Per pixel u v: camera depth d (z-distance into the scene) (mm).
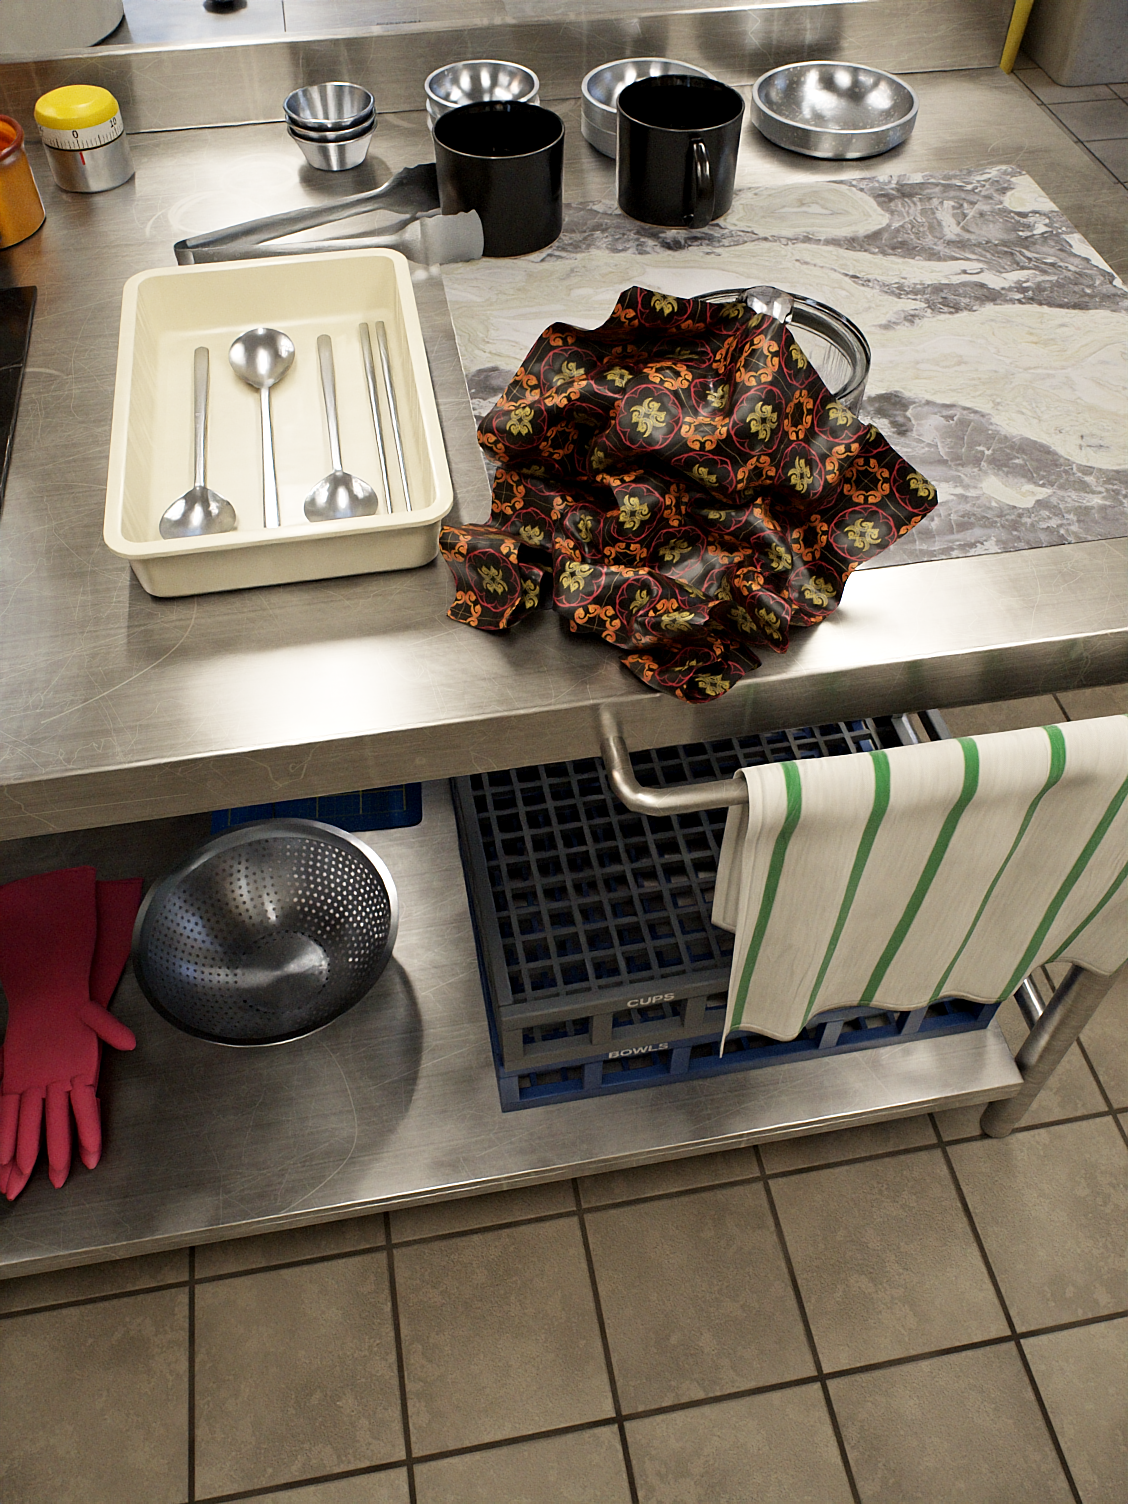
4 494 738
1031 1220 1310
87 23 1128
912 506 664
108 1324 1241
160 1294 1260
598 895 1241
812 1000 797
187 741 617
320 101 1000
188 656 654
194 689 639
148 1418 1187
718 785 636
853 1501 1145
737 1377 1212
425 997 1296
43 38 1104
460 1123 1210
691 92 940
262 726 623
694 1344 1232
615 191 975
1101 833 704
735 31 1062
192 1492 1148
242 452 759
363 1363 1220
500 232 890
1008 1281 1270
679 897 1376
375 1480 1155
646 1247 1291
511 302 870
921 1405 1197
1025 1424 1186
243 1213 1154
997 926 787
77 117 929
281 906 1340
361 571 687
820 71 1073
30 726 623
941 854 701
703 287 884
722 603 609
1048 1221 1309
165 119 1032
